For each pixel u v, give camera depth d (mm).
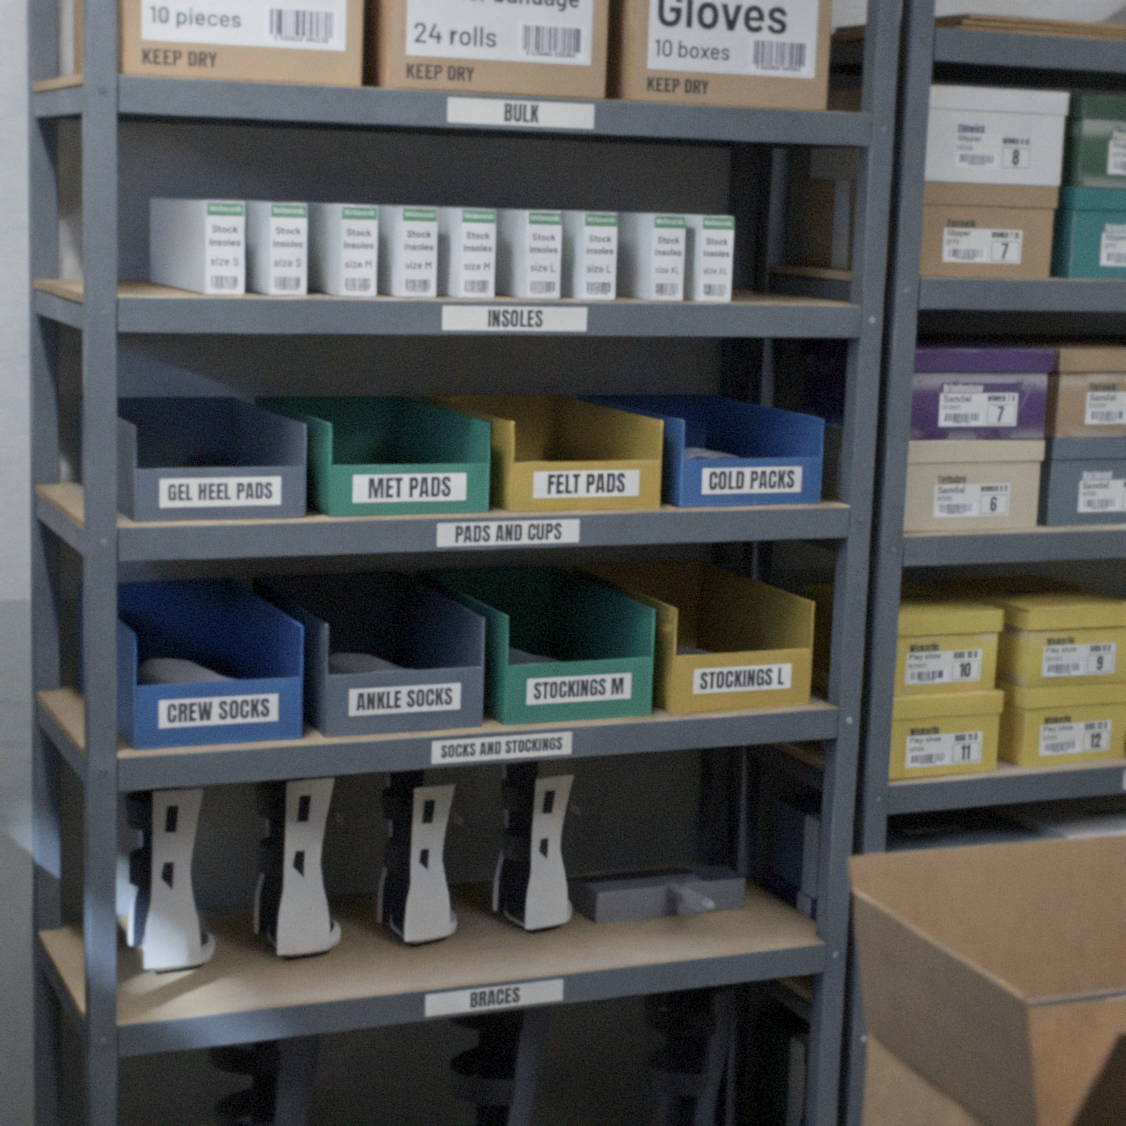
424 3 2764
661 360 3427
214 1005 2876
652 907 3278
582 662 2997
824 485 3345
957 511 3194
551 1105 3573
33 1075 3225
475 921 3241
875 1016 1601
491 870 3460
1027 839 3350
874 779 3184
